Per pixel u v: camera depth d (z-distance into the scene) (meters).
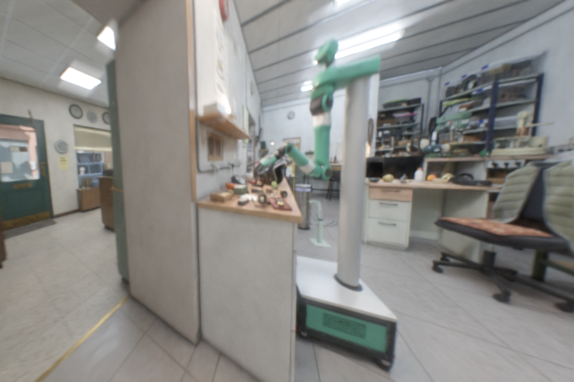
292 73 3.401
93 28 2.069
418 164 2.385
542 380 0.809
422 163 2.363
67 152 4.023
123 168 1.352
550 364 0.867
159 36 0.992
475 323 1.088
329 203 3.973
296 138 5.078
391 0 1.877
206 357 0.968
